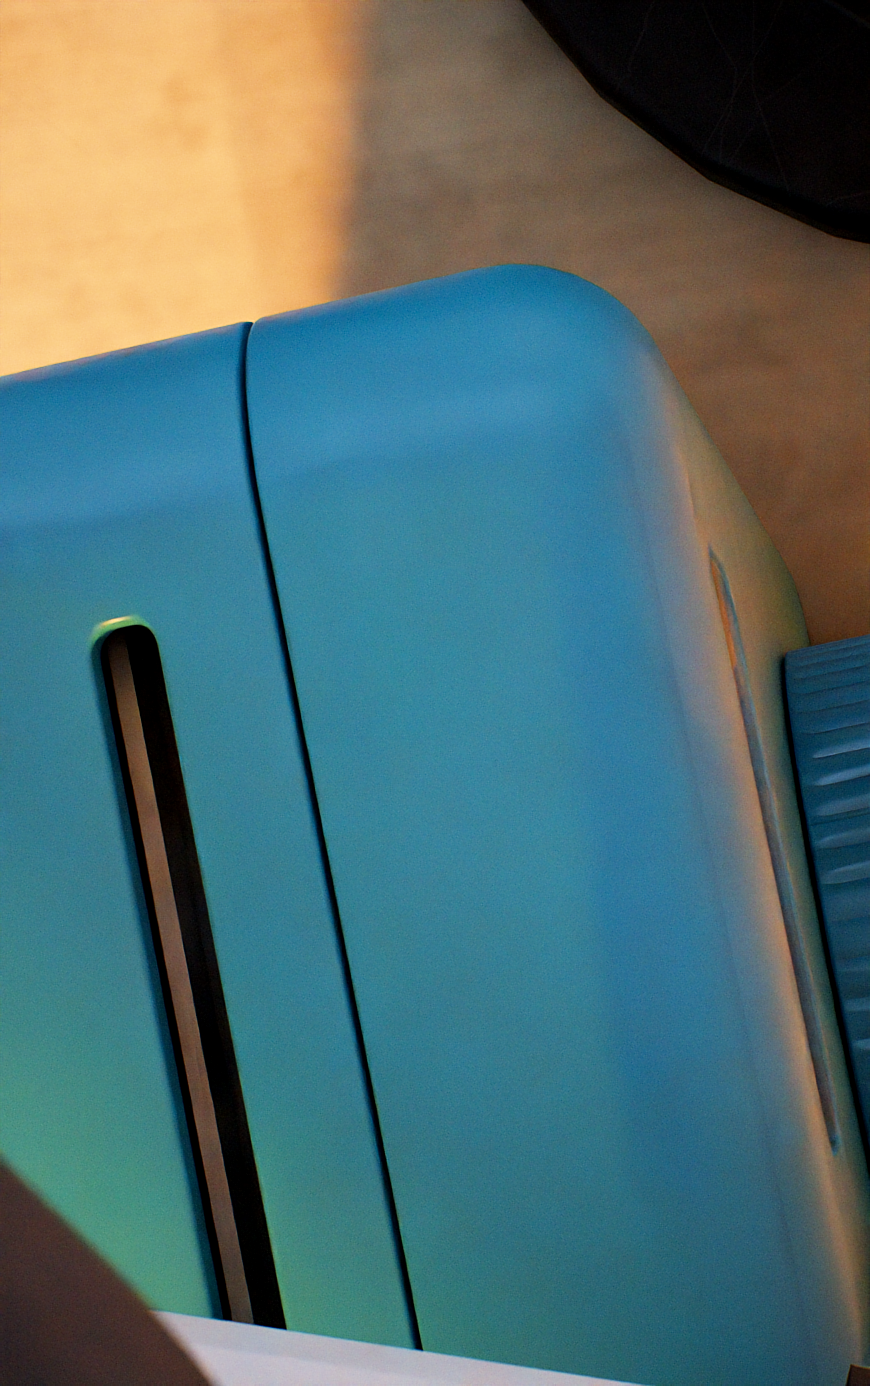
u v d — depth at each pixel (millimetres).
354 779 172
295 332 178
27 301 308
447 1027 170
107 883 173
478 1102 170
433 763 171
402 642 172
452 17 305
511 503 172
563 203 302
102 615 174
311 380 175
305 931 172
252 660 173
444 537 172
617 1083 169
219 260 306
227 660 173
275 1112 171
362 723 172
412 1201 170
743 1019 170
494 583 171
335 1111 171
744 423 299
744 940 171
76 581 174
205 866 172
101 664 186
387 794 171
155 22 308
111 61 309
